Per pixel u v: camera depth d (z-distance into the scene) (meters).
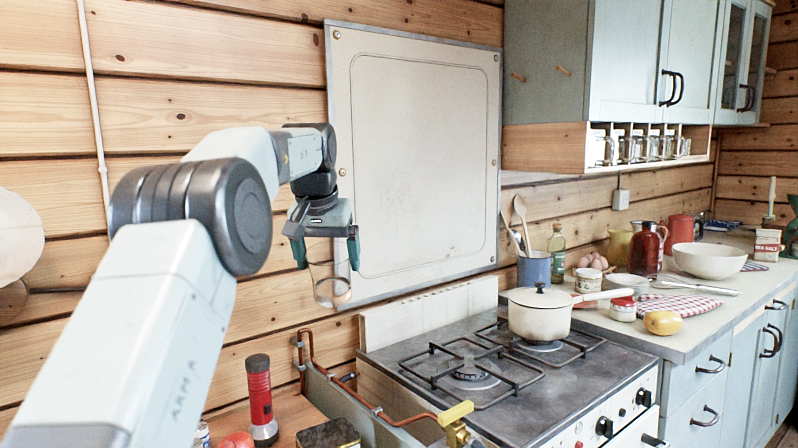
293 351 1.114
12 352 0.779
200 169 0.346
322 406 1.077
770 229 1.854
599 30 1.221
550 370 1.064
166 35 0.860
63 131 0.783
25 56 0.740
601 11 1.216
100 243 0.837
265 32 0.973
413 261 1.297
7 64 0.730
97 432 0.233
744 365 1.564
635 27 1.352
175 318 0.284
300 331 1.079
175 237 0.318
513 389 0.955
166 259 0.306
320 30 1.050
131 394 0.247
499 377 0.984
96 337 0.273
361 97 1.121
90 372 0.257
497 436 0.826
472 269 1.458
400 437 0.840
